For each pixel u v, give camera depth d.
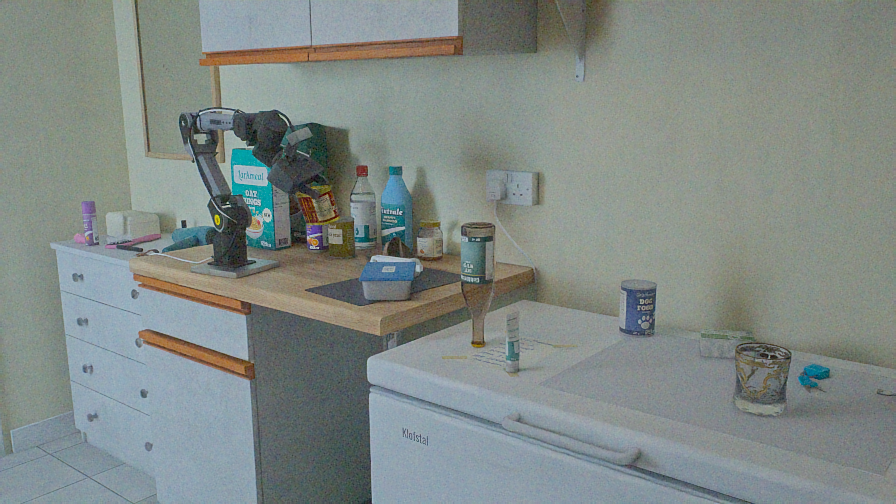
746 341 1.511
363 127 2.381
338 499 2.281
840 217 1.582
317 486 2.207
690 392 1.357
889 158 1.510
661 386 1.386
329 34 1.960
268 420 2.036
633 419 1.250
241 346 1.973
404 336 2.417
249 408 1.995
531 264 2.047
